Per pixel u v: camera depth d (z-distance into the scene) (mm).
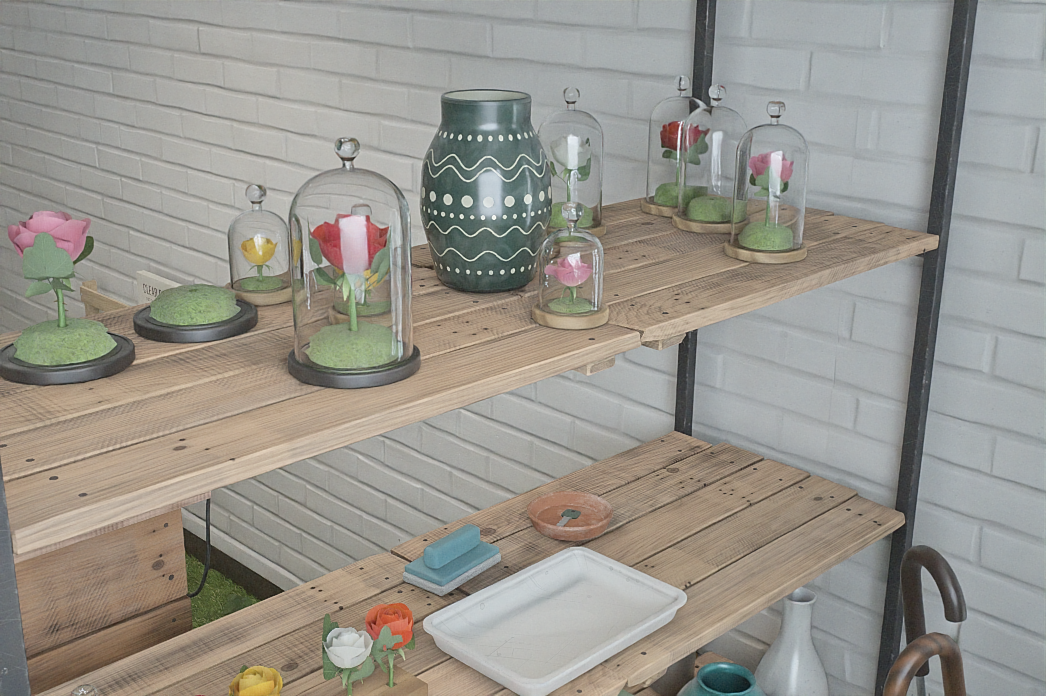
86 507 805
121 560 1452
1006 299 1534
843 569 1793
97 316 1190
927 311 1571
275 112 2548
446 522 2440
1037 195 1479
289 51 2469
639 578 1423
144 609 1489
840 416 1741
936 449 1647
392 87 2273
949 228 1546
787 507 1665
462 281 1269
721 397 1885
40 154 3367
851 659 1820
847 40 1611
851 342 1706
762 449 1854
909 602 1450
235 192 2718
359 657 1146
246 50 2573
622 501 1676
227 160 2715
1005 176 1505
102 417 950
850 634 1811
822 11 1627
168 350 1097
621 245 1471
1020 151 1483
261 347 1109
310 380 1017
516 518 1626
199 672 1293
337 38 2355
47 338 1026
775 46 1690
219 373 1044
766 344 1803
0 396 993
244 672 1090
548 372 1088
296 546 2861
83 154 3183
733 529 1603
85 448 894
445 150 1234
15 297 3695
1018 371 1544
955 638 1692
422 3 2163
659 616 1342
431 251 1286
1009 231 1516
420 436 2442
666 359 1945
